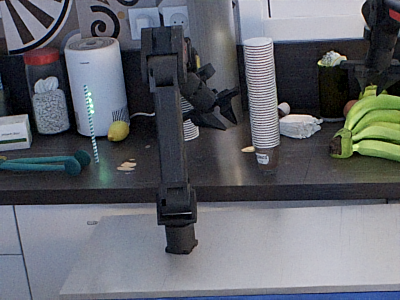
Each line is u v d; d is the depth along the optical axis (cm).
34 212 254.6
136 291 205.0
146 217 237.2
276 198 239.0
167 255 218.2
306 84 281.0
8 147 276.1
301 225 225.4
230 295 203.1
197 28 265.4
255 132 237.7
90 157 258.0
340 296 200.5
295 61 278.7
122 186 245.5
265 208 243.3
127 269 214.1
